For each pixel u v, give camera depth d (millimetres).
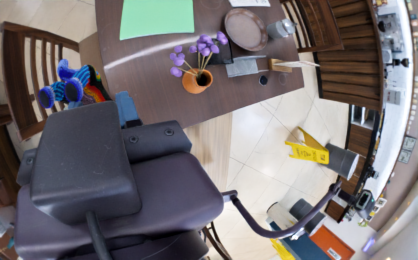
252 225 356
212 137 619
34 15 403
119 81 372
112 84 367
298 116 1609
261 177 1654
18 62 146
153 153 61
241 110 1350
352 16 598
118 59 353
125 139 61
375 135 1513
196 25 389
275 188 1817
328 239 2522
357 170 2104
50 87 70
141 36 353
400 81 827
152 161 57
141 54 371
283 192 1924
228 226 1760
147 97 410
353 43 772
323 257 863
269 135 1523
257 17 406
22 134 175
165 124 76
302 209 1985
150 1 313
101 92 118
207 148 625
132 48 357
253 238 2125
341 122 2161
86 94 103
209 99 465
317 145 1312
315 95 1647
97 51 528
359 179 2006
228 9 396
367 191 173
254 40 448
